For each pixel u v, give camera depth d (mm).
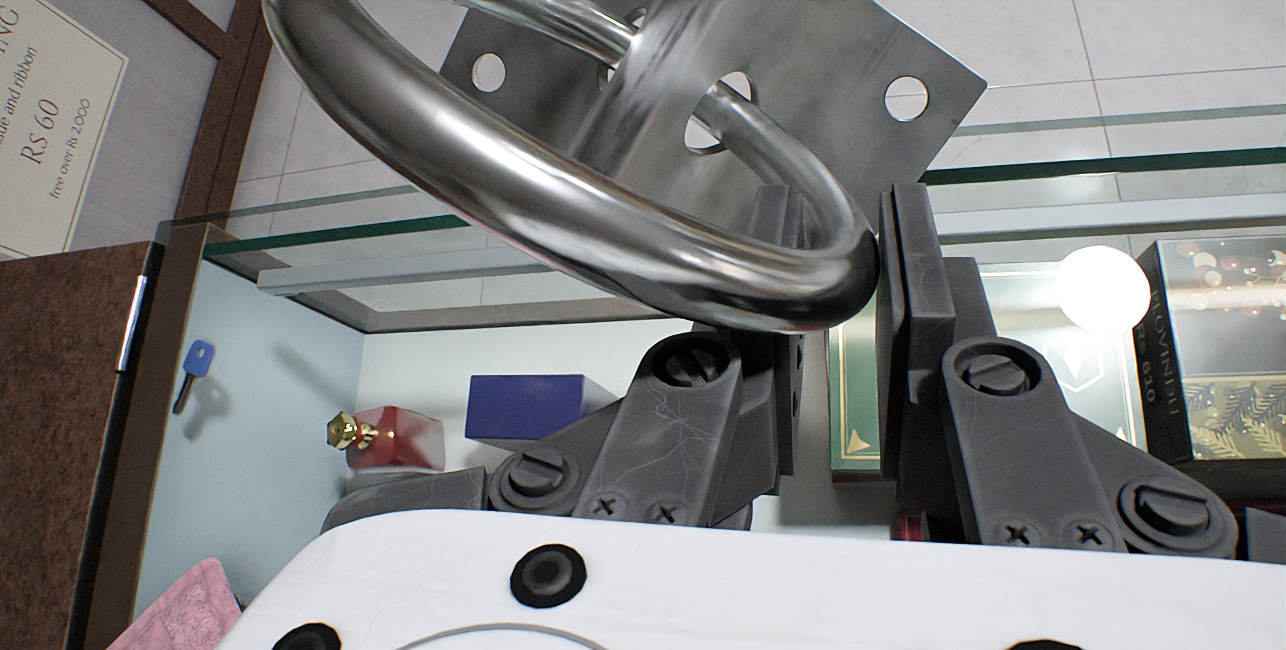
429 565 55
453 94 66
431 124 64
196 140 1566
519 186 65
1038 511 59
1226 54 1183
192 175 1543
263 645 50
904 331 84
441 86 66
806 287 80
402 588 53
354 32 67
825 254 88
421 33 1694
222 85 1633
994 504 61
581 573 51
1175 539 60
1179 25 1222
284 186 1659
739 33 129
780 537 54
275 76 1793
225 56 1639
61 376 478
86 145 1305
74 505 439
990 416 69
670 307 73
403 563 55
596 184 67
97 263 502
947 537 84
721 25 123
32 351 494
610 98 127
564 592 50
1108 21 1260
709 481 69
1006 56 1292
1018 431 67
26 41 1186
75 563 424
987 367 76
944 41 1333
